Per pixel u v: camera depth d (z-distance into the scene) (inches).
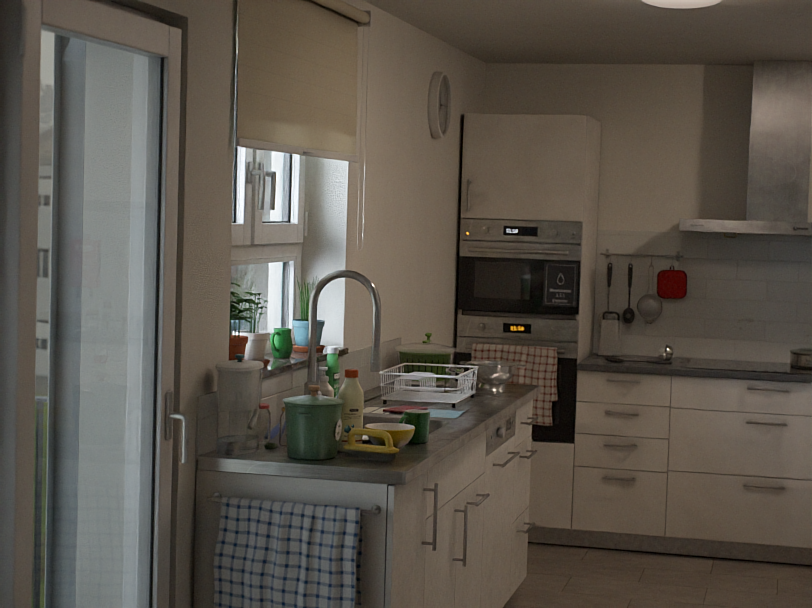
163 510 163.79
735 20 238.26
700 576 276.79
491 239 296.22
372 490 166.64
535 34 265.05
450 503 194.54
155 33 156.31
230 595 169.12
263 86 185.76
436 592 188.87
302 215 223.93
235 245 197.94
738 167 307.48
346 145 220.74
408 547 173.64
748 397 286.02
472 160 296.36
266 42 186.42
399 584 170.29
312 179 226.17
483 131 295.57
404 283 260.27
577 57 301.53
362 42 229.06
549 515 296.12
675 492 290.11
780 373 285.47
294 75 197.08
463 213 297.29
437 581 189.15
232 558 168.82
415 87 261.70
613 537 296.17
